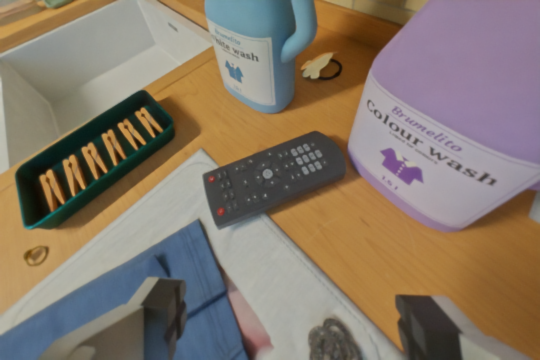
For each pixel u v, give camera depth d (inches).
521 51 5.02
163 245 10.62
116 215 12.12
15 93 27.07
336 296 8.71
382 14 15.65
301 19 9.58
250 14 10.42
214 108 15.77
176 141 14.52
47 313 9.42
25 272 11.06
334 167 10.84
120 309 3.15
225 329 8.57
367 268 9.11
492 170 6.33
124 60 39.25
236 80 14.23
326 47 17.90
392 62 7.39
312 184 10.51
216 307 9.01
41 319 9.33
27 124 24.79
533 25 4.77
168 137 14.03
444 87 6.32
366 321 8.17
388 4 15.04
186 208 11.73
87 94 35.31
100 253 11.02
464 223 8.38
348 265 9.26
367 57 16.49
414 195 8.94
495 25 5.19
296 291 8.99
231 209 10.32
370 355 7.65
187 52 30.80
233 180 11.22
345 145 12.53
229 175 11.42
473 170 6.69
